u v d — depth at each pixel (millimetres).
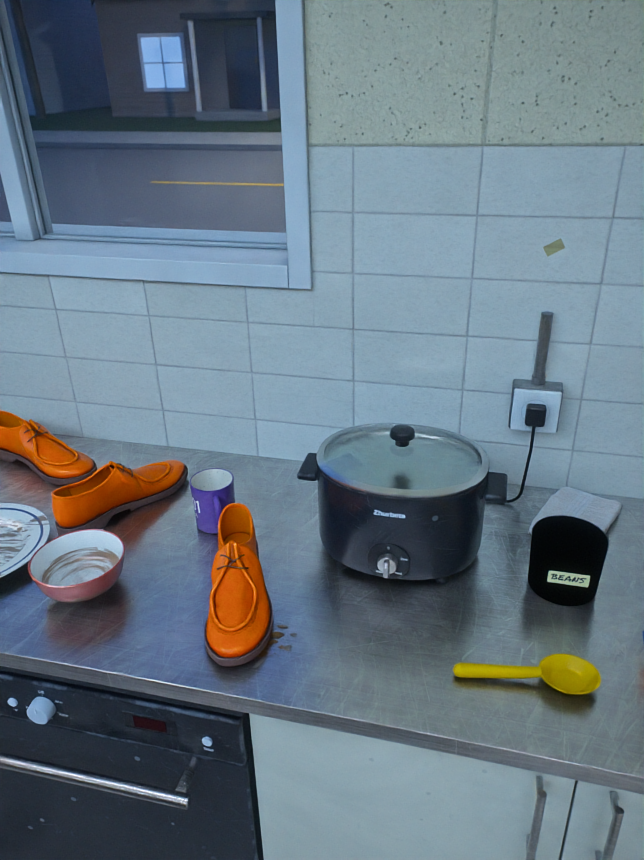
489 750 901
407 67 1137
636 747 893
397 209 1243
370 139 1201
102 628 1098
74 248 1484
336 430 1486
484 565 1211
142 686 1015
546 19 1063
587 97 1096
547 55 1084
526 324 1282
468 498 1104
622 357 1268
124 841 1278
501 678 993
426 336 1340
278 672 1011
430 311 1314
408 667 1014
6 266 1483
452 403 1391
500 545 1259
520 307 1270
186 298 1428
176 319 1457
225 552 1109
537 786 943
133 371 1543
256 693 978
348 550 1170
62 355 1571
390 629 1081
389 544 1128
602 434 1345
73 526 1284
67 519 1271
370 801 1072
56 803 1275
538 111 1121
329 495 1153
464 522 1123
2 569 1202
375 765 1031
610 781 873
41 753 1212
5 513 1352
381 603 1132
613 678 990
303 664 1023
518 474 1429
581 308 1245
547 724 925
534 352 1302
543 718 933
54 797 1267
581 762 876
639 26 1041
